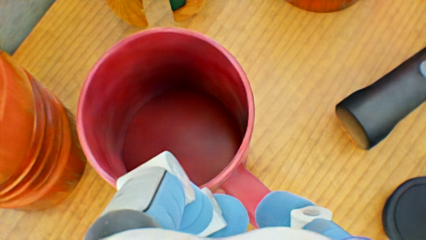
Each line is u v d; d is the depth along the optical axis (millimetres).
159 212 119
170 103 332
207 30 346
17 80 222
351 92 333
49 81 343
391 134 326
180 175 158
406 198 293
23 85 229
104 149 273
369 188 319
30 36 351
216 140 326
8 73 212
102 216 111
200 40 244
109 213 110
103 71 249
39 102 254
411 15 342
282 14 346
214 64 267
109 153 284
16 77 222
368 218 315
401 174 320
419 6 344
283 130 329
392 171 321
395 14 343
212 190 239
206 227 180
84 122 239
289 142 327
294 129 329
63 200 326
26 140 232
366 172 321
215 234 187
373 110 293
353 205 317
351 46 339
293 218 194
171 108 331
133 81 290
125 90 291
